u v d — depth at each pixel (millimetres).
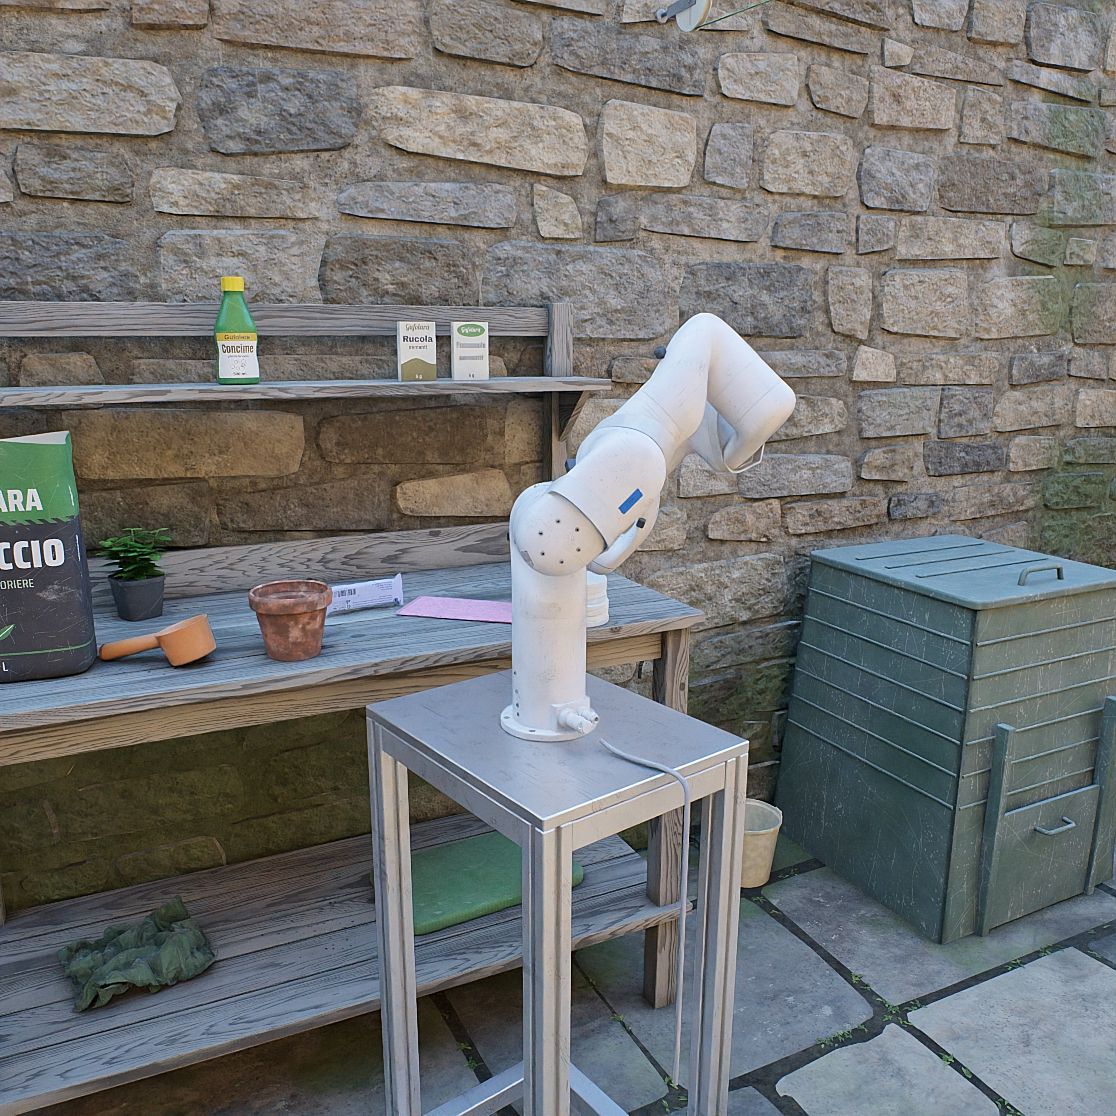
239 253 1820
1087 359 2954
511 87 1992
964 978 2044
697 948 1264
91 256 1713
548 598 1163
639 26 2088
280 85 1791
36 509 1353
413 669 1575
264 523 1947
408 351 1859
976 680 2069
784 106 2287
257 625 1683
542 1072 1072
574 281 2137
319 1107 1694
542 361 2139
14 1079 1436
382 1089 1737
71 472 1399
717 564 2485
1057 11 2602
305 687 1500
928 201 2540
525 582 1174
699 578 2467
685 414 1132
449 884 1927
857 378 2557
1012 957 2113
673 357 1142
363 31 1832
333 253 1897
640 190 2172
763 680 2638
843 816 2428
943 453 2763
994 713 2112
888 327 2568
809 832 2548
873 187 2449
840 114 2366
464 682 1391
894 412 2637
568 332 2083
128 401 1600
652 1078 1767
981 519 2905
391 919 1348
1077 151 2747
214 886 1962
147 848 1989
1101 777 2284
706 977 1269
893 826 2275
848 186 2426
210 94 1743
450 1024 1908
